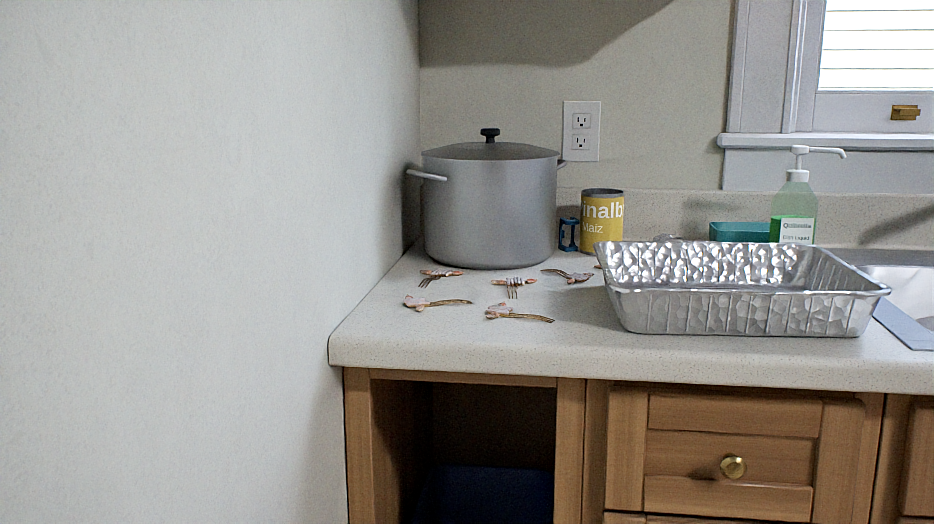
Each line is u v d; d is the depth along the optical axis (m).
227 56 0.684
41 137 0.448
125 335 0.539
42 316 0.453
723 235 1.379
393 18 1.298
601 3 1.457
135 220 0.547
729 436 0.994
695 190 1.494
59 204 0.465
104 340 0.515
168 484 0.604
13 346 0.430
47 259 0.456
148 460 0.573
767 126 1.457
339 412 1.055
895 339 0.978
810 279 1.176
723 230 1.378
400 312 1.089
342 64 1.022
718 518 1.027
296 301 0.875
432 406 1.671
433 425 1.687
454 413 1.674
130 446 0.549
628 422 0.998
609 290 1.110
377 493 1.198
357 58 1.091
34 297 0.446
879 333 1.000
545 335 0.995
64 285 0.472
